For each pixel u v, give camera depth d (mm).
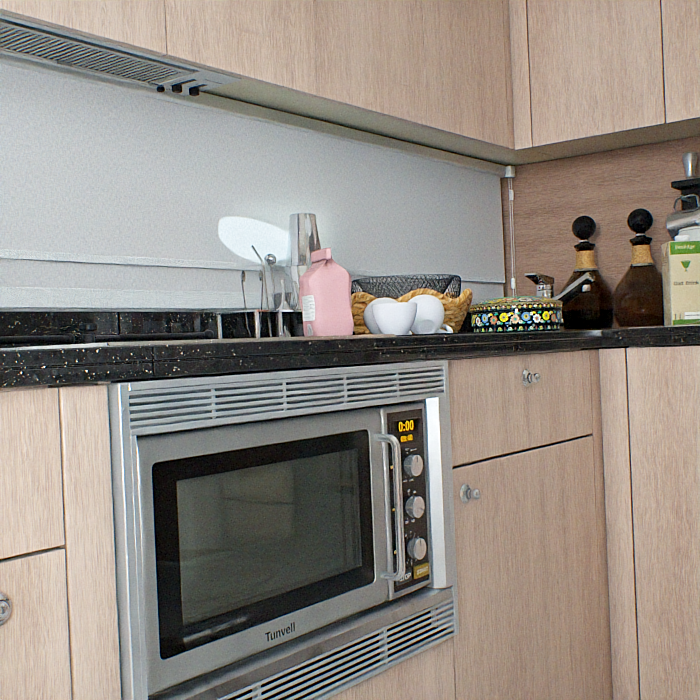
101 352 1054
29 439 998
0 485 970
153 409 1115
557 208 2870
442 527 1583
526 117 2567
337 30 2000
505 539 1770
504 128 2548
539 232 2909
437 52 2301
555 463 1938
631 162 2725
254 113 2060
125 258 1800
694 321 2133
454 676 1625
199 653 1174
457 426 1651
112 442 1083
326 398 1364
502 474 1768
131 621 1077
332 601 1375
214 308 1986
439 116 2299
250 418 1235
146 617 1112
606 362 2108
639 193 2714
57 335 1672
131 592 1078
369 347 1436
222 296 2003
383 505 1478
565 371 1985
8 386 965
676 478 2020
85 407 1053
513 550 1792
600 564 2093
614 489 2106
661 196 2675
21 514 988
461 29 2390
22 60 1619
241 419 1222
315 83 1939
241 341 1297
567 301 2623
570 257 2849
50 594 1012
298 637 1346
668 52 2327
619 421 2094
